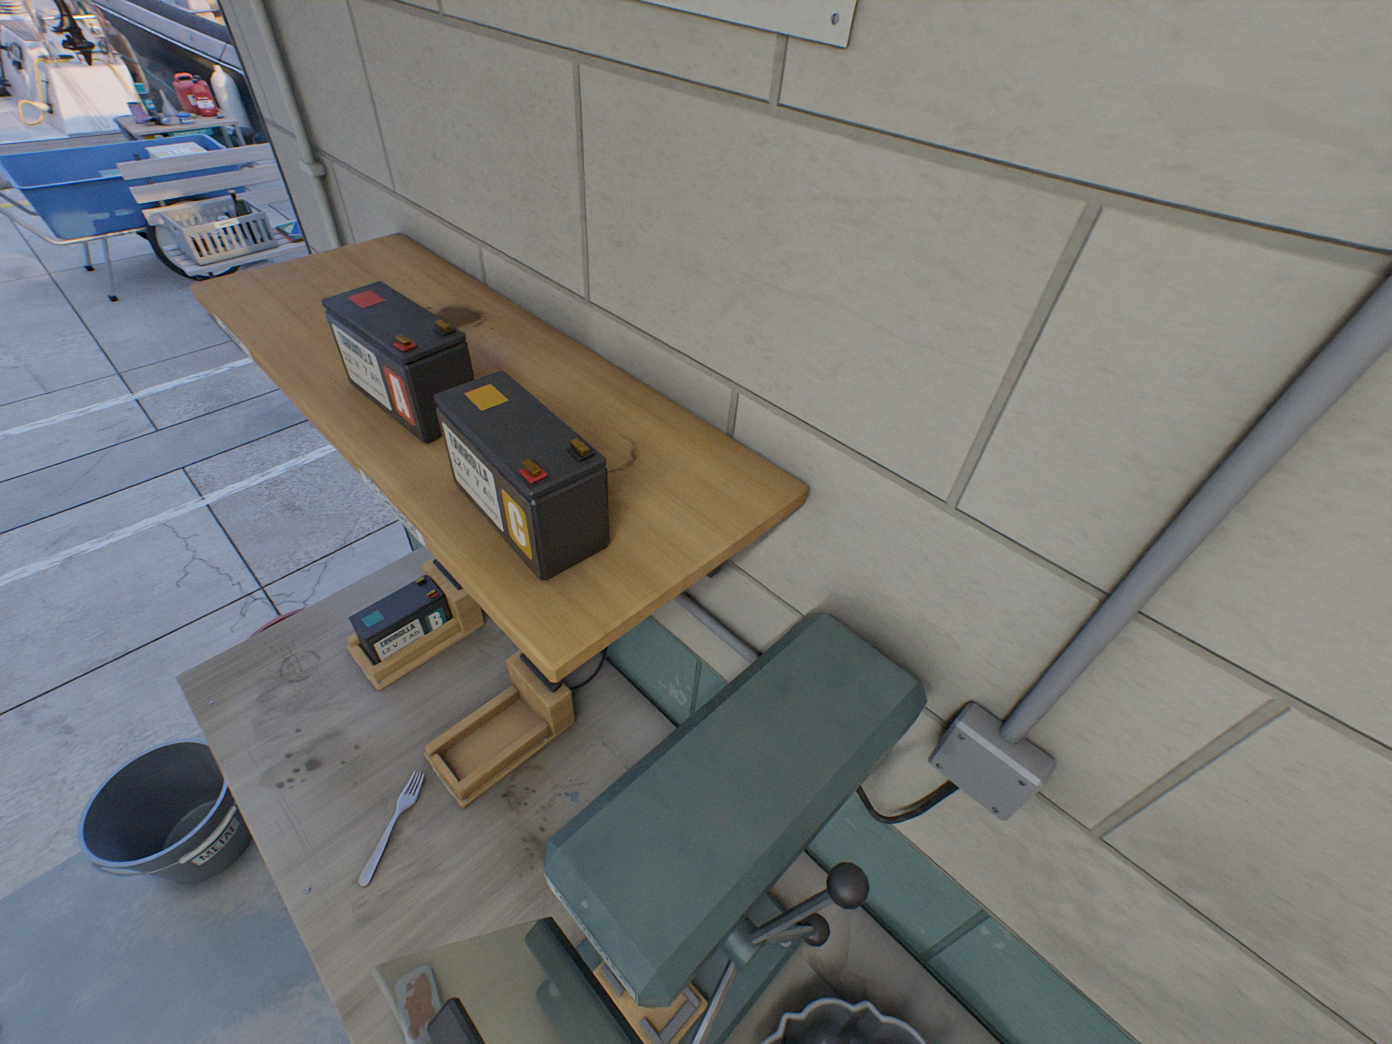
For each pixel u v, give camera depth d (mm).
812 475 595
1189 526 367
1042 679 495
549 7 559
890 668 565
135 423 3099
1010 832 626
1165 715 453
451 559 519
